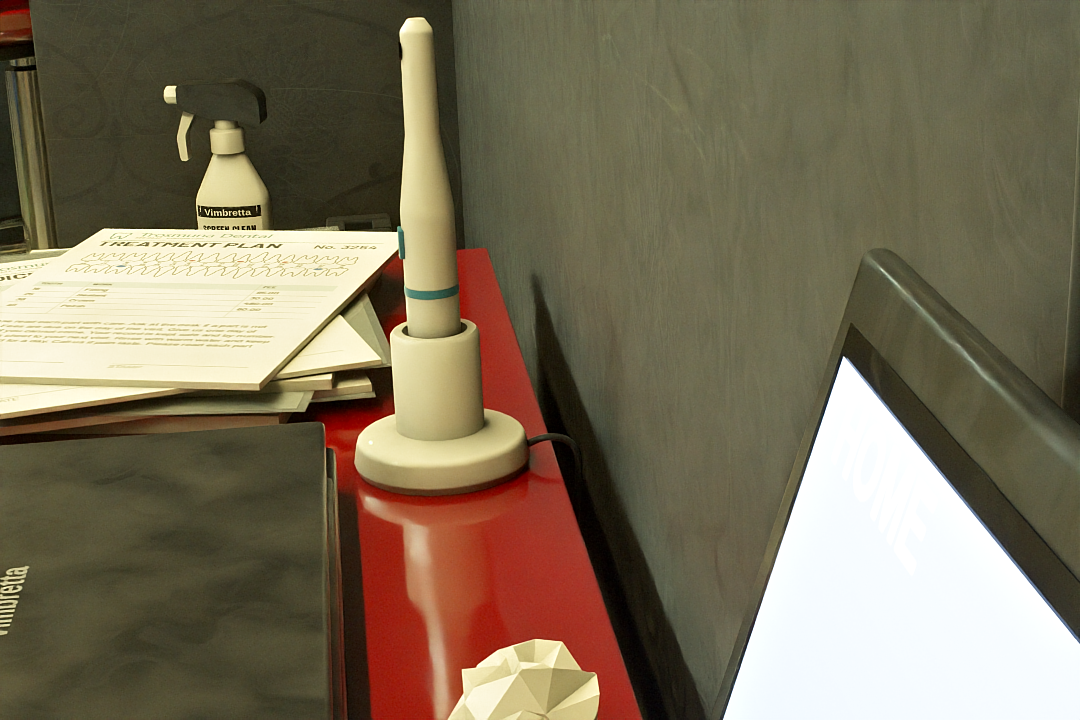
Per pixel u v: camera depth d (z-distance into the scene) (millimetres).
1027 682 261
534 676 685
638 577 947
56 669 718
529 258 1389
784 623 358
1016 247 379
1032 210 369
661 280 811
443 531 911
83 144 2053
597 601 834
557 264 1207
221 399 1049
